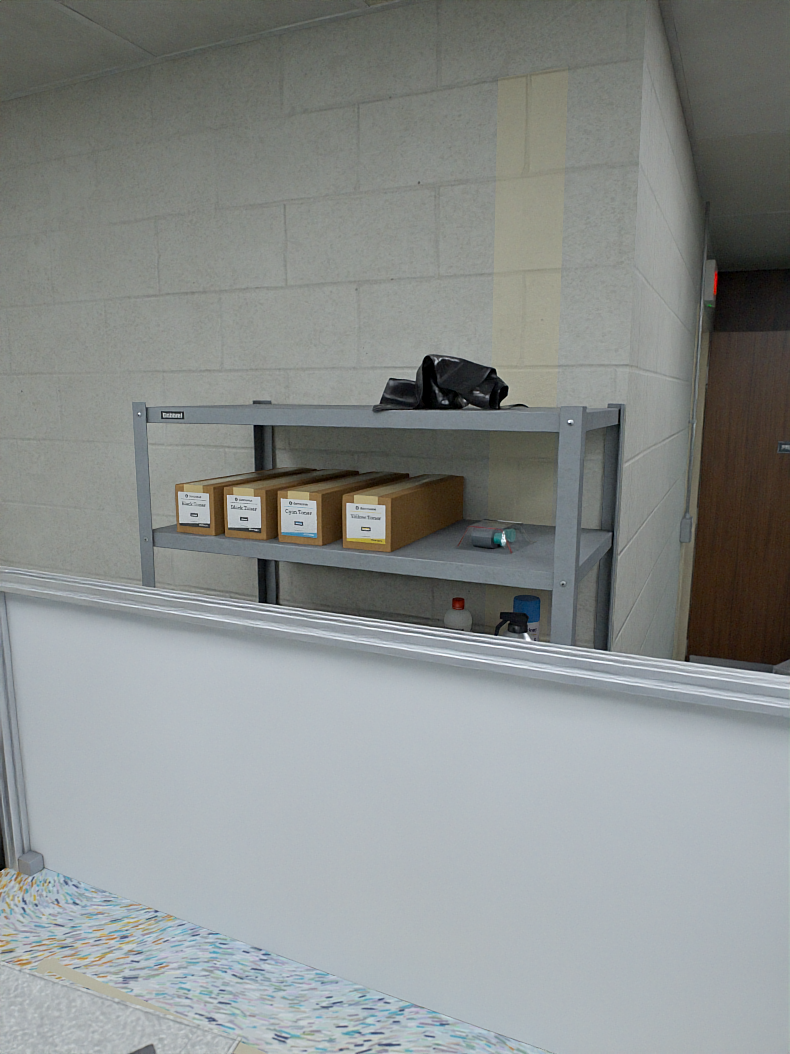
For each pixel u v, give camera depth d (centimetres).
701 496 460.9
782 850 101.4
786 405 434.7
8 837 167.4
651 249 178.3
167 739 146.3
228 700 138.1
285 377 192.8
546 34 153.6
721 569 463.4
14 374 233.3
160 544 158.4
